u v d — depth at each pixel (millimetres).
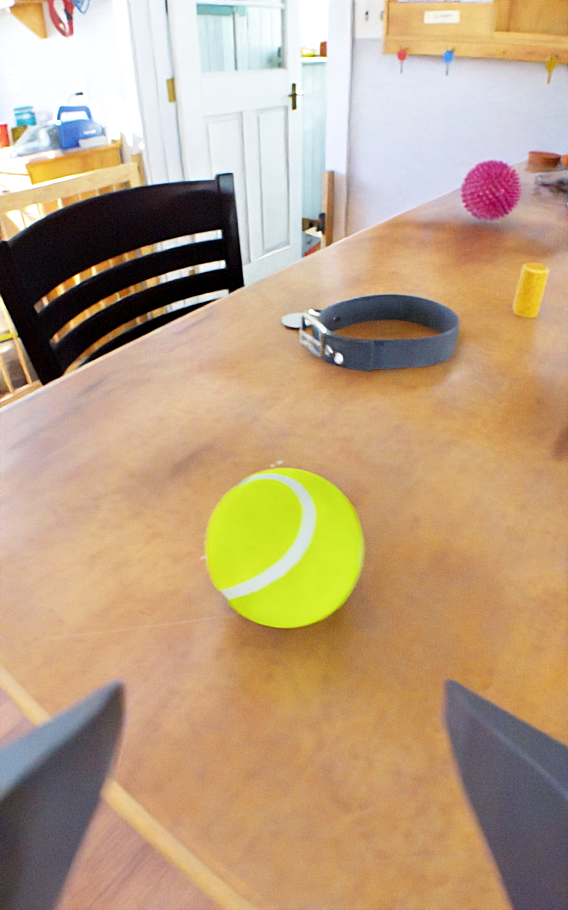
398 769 180
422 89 1298
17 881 70
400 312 463
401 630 225
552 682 204
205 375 399
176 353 428
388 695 203
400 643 220
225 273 846
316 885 152
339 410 359
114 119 1991
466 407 359
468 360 410
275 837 164
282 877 154
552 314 479
